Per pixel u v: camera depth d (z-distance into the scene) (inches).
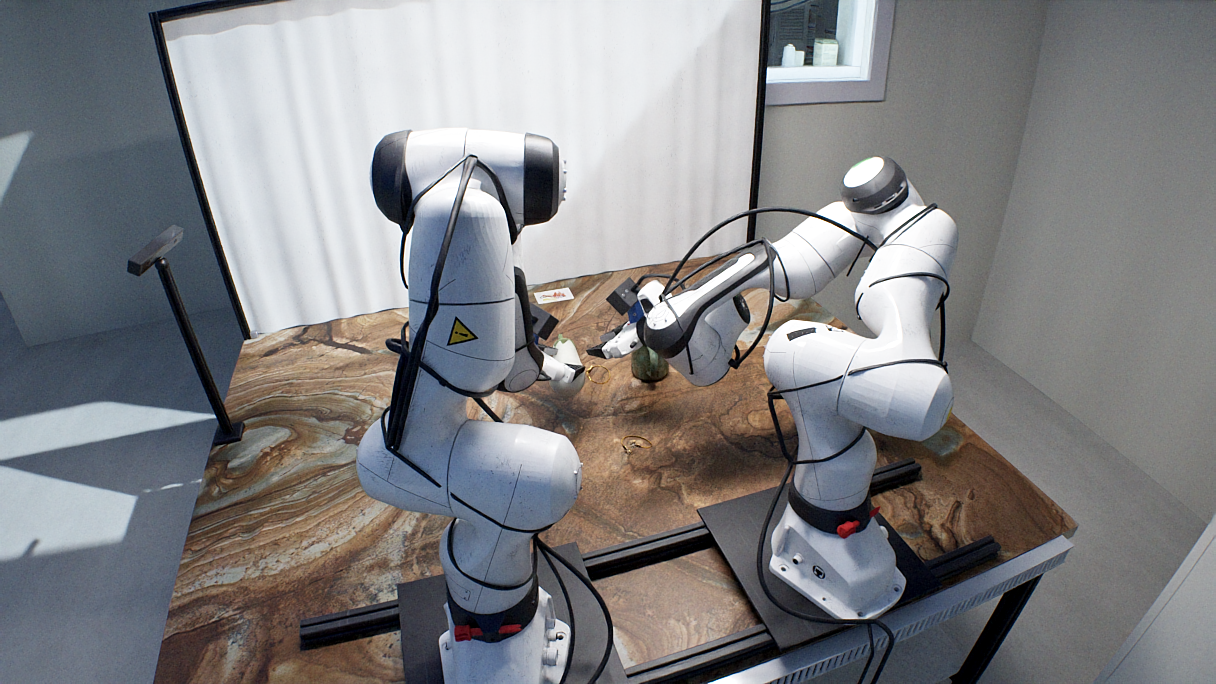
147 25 106.08
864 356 30.71
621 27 63.52
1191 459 76.38
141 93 111.87
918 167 93.85
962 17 82.66
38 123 107.23
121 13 103.28
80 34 102.35
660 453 49.84
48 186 113.73
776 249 41.27
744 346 62.67
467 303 24.43
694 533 41.29
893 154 91.34
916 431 29.41
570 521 44.12
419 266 24.05
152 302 133.33
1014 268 104.57
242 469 49.09
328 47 56.22
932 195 97.40
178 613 37.12
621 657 35.07
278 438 52.43
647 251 78.32
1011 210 102.71
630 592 38.91
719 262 79.39
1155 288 78.87
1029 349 104.31
